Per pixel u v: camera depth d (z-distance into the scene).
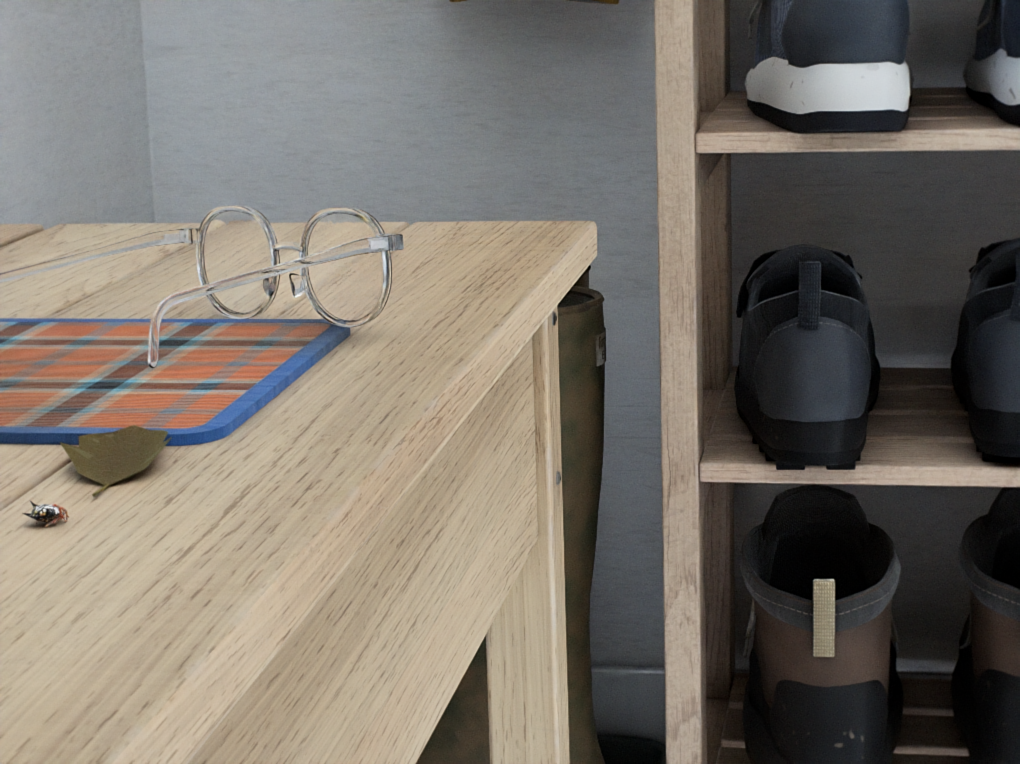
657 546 1.610
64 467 0.690
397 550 0.841
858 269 1.540
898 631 1.593
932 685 1.544
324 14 1.566
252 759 0.650
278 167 1.597
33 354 0.848
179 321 0.906
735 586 1.607
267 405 0.766
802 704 1.260
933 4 1.491
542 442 1.169
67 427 0.725
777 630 1.268
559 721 1.208
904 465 1.254
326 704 0.736
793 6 1.196
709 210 1.489
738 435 1.339
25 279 1.049
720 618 1.552
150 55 1.595
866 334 1.341
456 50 1.555
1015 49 1.209
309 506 0.635
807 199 1.535
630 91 1.540
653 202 1.554
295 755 0.697
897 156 1.518
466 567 0.979
